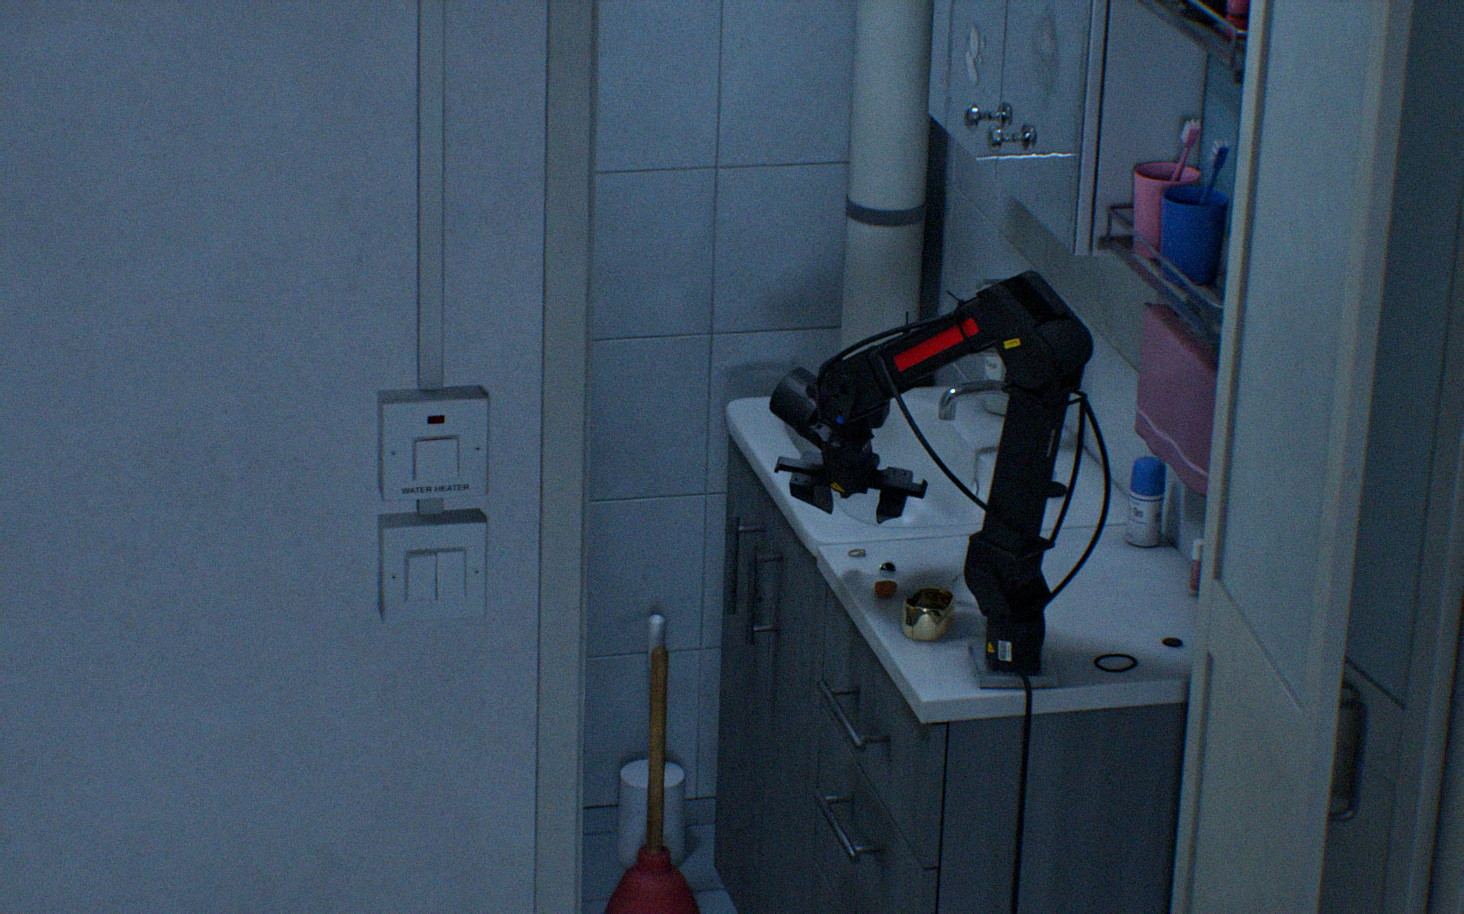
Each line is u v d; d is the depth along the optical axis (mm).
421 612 3004
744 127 5101
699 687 5414
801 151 5135
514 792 3126
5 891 3044
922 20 4961
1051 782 3969
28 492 2919
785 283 5204
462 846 3133
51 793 3021
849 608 4150
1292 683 3475
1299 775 3428
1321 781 3399
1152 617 4108
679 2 5010
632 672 5376
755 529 4569
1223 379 3659
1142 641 4046
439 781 3105
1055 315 3842
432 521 2989
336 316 2927
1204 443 4026
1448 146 3275
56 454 2913
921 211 5075
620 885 5090
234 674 3022
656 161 5088
